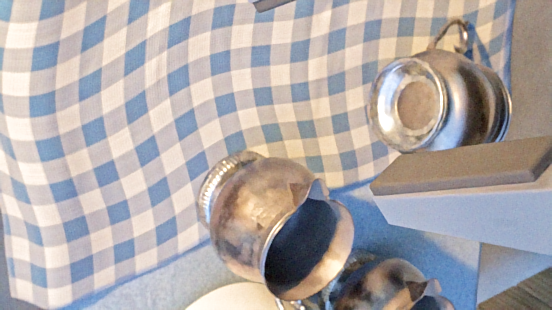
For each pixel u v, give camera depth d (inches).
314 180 25.29
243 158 27.57
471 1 30.99
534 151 5.36
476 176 5.53
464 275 36.11
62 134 24.56
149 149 26.29
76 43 23.85
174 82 25.95
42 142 24.32
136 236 27.09
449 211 5.81
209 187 27.32
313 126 29.23
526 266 101.67
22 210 25.41
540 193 5.17
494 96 29.22
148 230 27.24
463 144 28.35
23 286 26.89
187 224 27.92
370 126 30.54
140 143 26.06
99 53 24.35
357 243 32.23
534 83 91.40
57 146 24.57
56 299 26.33
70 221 25.60
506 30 32.36
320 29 28.03
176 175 27.10
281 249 28.54
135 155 26.11
